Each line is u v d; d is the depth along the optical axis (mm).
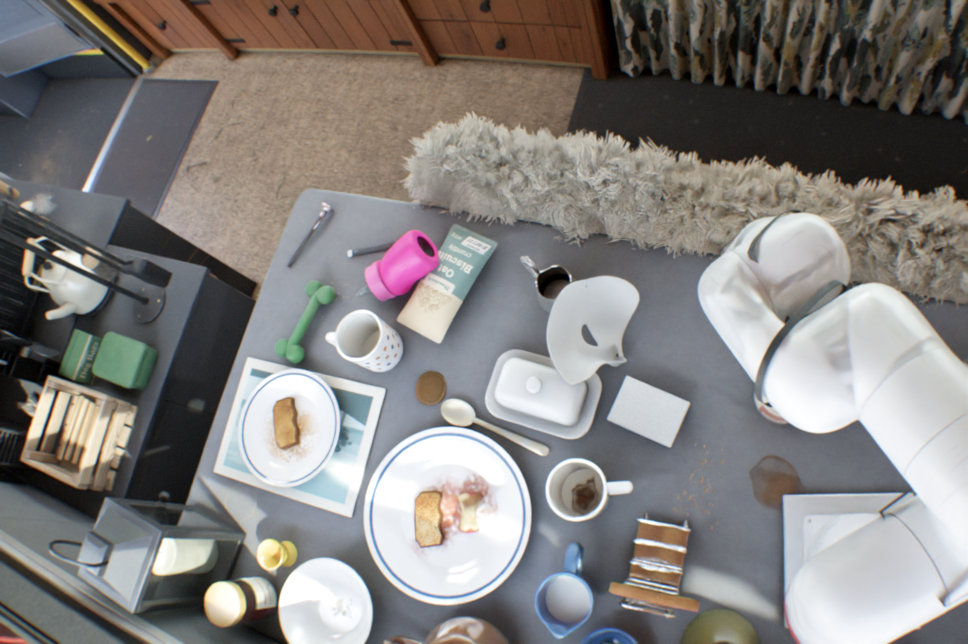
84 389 1315
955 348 850
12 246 1433
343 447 1067
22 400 1500
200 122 2483
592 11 1716
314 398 1098
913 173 1652
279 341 1133
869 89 1677
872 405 406
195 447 1523
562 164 1041
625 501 925
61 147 2729
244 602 929
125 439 1356
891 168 1674
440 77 2201
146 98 2631
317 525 1044
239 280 2073
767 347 453
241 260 2206
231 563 1052
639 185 996
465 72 2177
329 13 2102
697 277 991
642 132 1920
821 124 1769
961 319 858
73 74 2828
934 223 841
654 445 937
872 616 395
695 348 961
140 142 2552
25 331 1510
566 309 946
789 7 1523
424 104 2184
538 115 2044
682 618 855
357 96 2280
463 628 848
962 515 345
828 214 887
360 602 979
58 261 1204
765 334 457
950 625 752
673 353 968
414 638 947
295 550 1036
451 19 1967
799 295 484
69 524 1220
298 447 1083
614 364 969
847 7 1426
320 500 1050
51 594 860
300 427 1093
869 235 890
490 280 1087
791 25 1546
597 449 958
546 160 1050
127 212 1607
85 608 858
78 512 1334
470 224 1129
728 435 911
